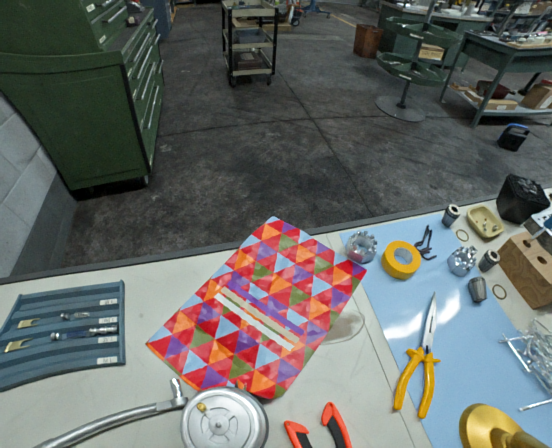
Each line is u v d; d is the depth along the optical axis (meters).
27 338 0.335
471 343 0.382
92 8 1.068
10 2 0.943
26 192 1.185
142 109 1.593
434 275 0.467
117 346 0.347
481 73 4.542
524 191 0.523
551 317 0.415
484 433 0.290
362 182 2.023
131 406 0.302
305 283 0.448
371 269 0.471
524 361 0.363
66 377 0.315
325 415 0.309
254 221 1.728
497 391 0.334
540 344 0.382
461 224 0.554
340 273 0.463
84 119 1.303
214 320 0.398
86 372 0.321
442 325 0.404
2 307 0.369
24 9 0.957
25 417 0.288
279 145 2.249
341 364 0.366
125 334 0.367
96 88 1.209
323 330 0.397
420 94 3.279
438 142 2.512
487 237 0.523
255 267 0.461
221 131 2.346
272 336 0.388
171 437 0.285
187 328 0.385
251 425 0.215
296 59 3.697
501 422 0.299
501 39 2.315
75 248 1.492
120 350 0.336
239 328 0.393
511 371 0.352
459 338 0.388
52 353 0.325
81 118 1.293
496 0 7.842
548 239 0.466
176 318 0.392
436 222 0.551
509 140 2.542
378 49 4.144
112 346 0.345
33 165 1.260
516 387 0.339
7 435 0.280
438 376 0.349
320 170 2.076
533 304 0.420
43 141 1.309
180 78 3.124
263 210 1.790
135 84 1.422
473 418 0.301
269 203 1.831
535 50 2.212
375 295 0.439
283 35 4.647
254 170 2.032
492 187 2.138
